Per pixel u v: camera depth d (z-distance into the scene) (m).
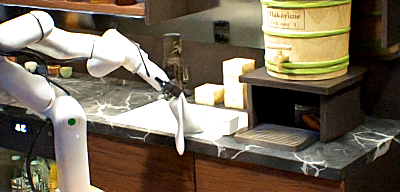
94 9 3.396
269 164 2.675
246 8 3.236
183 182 2.923
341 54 2.794
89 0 3.505
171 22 3.471
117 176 3.111
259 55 3.254
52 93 2.528
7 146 3.457
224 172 2.805
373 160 2.703
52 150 3.297
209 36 3.371
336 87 2.720
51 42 2.561
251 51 3.272
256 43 3.245
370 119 2.992
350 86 2.836
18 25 2.435
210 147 2.803
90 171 3.192
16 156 3.646
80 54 2.586
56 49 2.575
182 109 2.851
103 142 3.114
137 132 2.986
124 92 3.490
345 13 2.763
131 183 3.076
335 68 2.782
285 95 3.058
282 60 2.742
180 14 3.385
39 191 3.578
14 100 3.436
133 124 3.042
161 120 3.079
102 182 3.166
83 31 3.789
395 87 2.945
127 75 3.690
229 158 2.766
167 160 2.945
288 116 3.067
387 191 2.812
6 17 4.071
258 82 2.833
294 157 2.638
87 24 3.759
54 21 3.880
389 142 2.778
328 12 2.715
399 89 2.938
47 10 3.891
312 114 2.970
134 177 3.060
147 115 3.148
